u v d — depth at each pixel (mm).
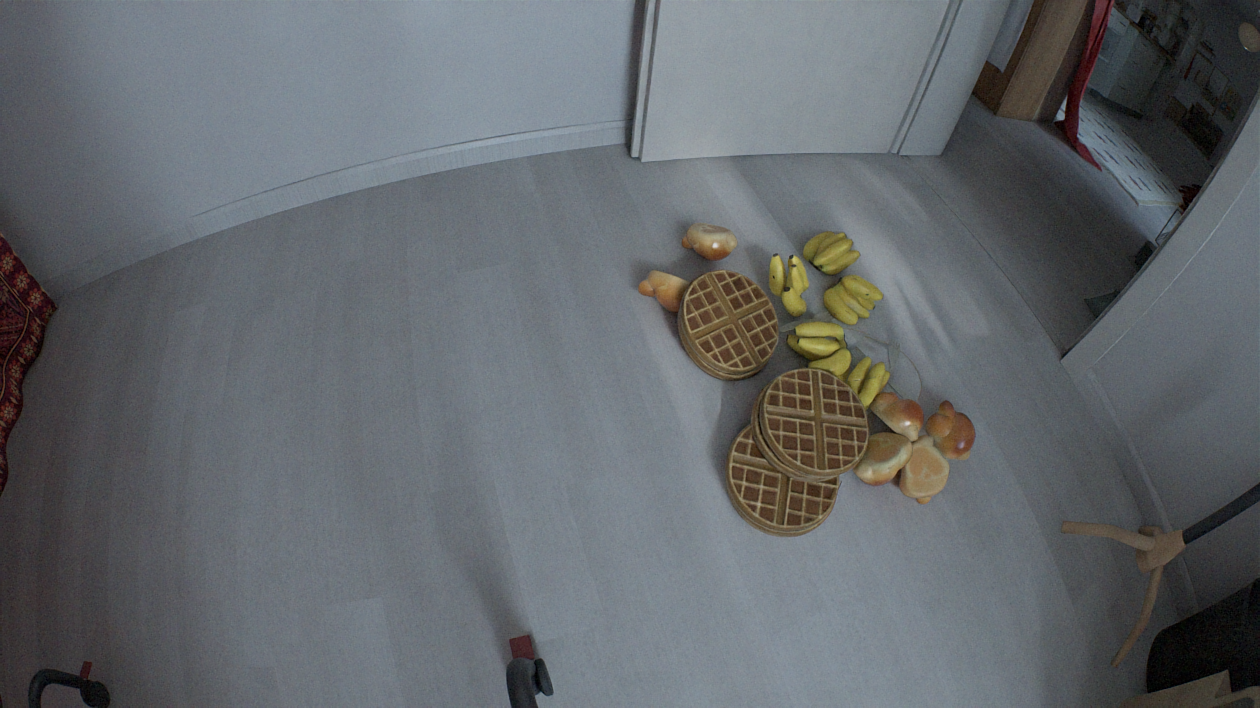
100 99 555
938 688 525
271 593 540
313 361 770
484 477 689
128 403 662
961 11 926
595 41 963
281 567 566
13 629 306
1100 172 1698
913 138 1282
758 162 1197
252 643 490
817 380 741
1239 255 409
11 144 443
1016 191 1342
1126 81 2541
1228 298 450
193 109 709
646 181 1106
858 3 889
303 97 820
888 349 878
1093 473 738
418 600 575
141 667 405
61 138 542
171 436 645
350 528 619
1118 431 750
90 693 308
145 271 856
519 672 409
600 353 828
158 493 582
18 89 381
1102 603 570
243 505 607
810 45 967
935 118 1234
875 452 692
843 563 646
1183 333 572
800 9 886
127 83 575
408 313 845
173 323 781
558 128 1111
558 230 990
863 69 1046
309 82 801
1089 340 816
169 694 399
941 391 835
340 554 594
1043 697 486
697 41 911
